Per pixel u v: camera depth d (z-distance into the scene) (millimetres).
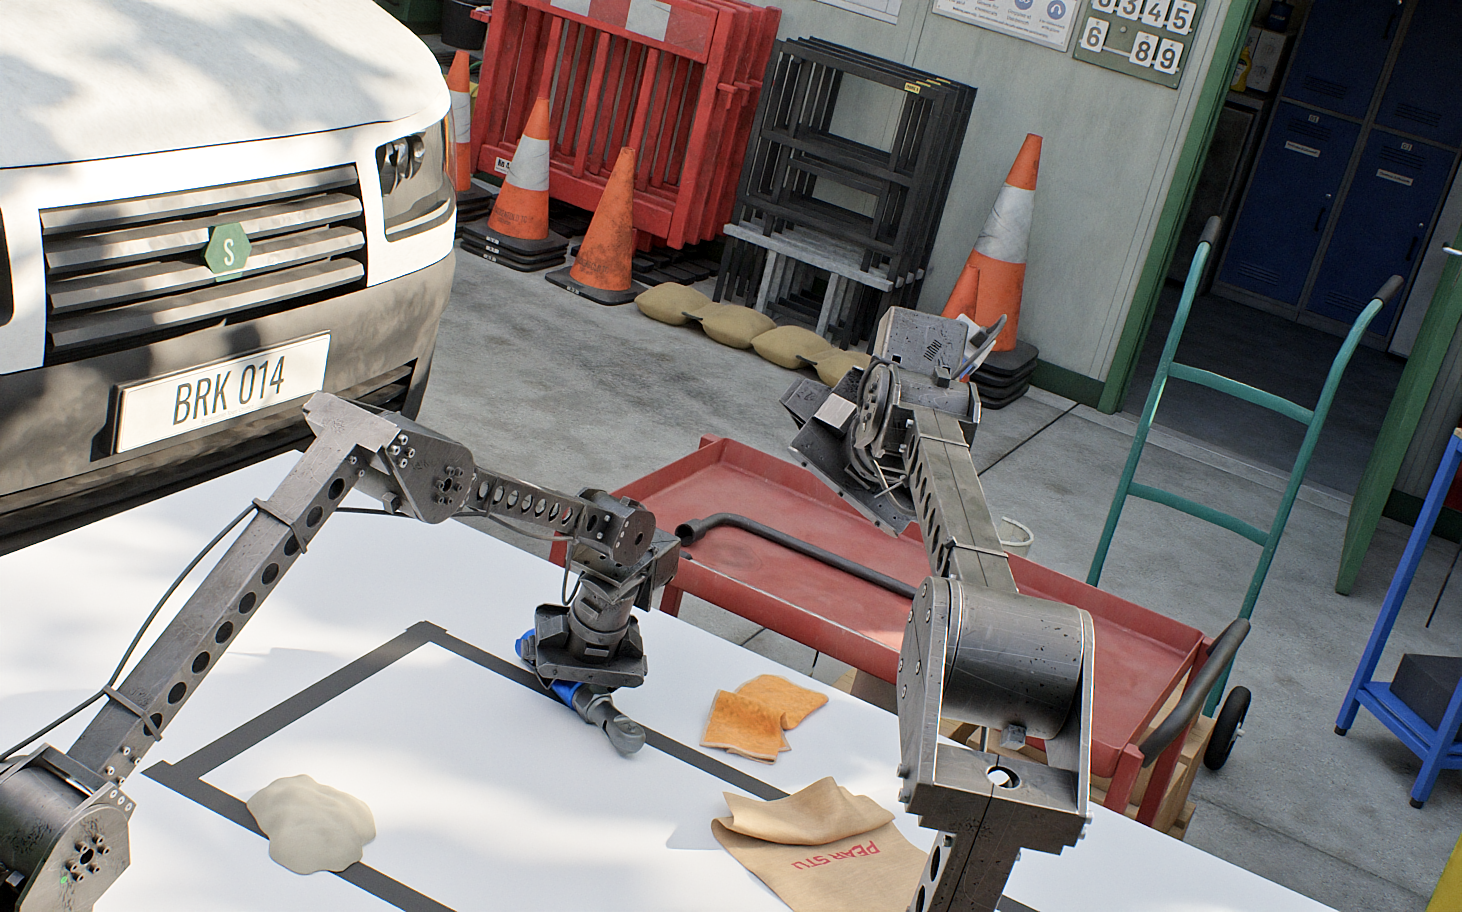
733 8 6457
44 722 1731
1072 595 2593
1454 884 2801
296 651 1954
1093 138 6222
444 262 3829
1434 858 3995
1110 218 6261
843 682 3455
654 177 6766
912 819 1928
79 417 2933
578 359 5684
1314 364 7722
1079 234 6323
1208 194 8219
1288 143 8163
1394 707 4311
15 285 2767
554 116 6758
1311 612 5151
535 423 5118
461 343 5575
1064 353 6448
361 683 1925
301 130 3310
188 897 1547
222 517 2199
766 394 5787
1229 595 5127
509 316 5909
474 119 6770
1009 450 5829
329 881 1610
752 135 6307
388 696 1914
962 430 1269
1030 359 6293
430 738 1859
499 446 4908
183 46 3233
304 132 3315
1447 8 7755
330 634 2004
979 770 879
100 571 2015
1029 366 6341
